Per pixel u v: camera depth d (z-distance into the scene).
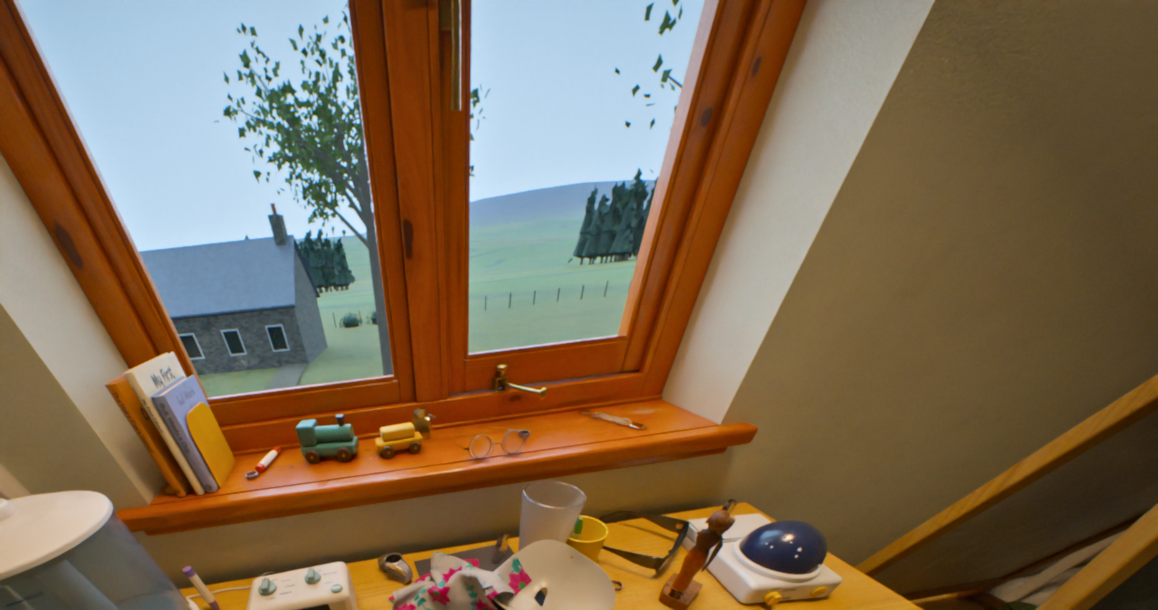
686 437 0.585
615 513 0.678
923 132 0.395
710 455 0.653
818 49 0.416
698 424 0.616
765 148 0.482
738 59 0.446
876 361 0.574
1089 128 0.414
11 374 0.422
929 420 0.673
